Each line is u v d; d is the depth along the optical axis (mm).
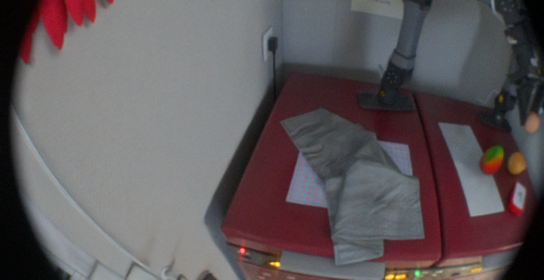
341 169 546
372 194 486
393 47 840
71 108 166
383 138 623
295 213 467
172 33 309
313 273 394
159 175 328
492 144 578
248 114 695
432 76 858
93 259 234
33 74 113
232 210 471
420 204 459
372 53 881
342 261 388
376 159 544
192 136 415
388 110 716
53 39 98
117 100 231
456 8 654
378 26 807
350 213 454
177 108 358
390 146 599
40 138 129
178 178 382
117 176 241
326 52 930
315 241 417
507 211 386
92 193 198
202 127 446
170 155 354
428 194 476
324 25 862
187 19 335
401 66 610
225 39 477
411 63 607
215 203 544
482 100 833
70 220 160
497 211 394
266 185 520
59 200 149
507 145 567
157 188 325
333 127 655
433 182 502
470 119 679
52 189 141
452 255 350
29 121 115
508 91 556
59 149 153
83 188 185
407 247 386
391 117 690
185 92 373
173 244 370
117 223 236
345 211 455
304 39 918
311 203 482
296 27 894
